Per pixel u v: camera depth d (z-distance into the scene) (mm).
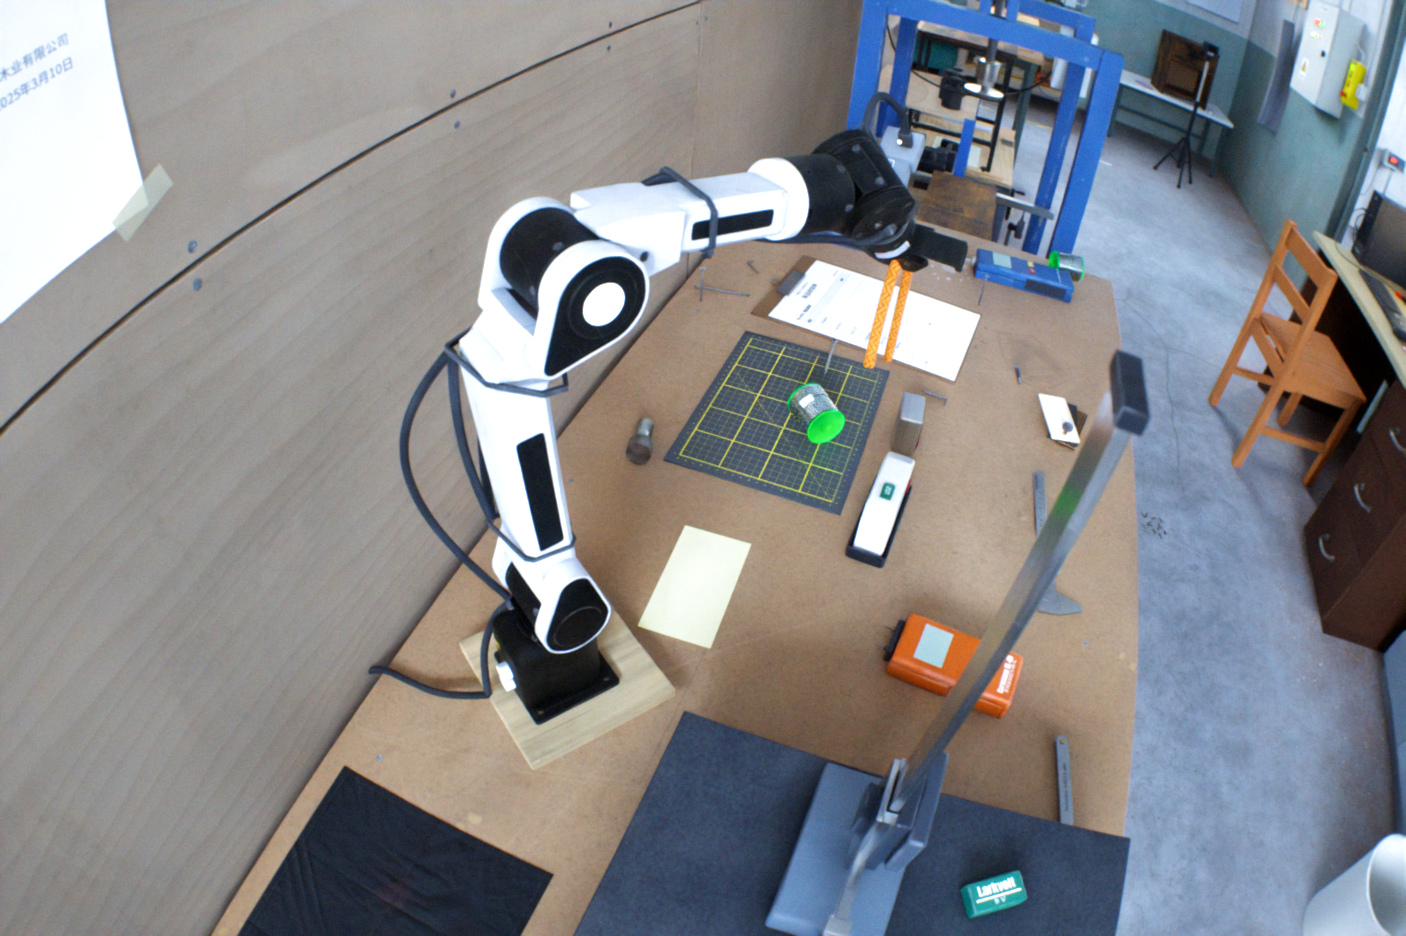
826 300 1225
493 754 659
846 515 899
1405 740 1326
